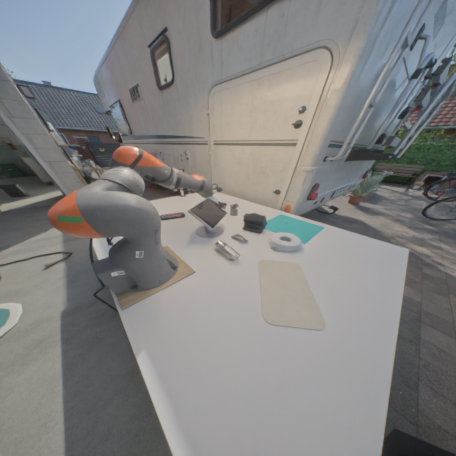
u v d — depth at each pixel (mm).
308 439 280
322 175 1308
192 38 1227
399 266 713
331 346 414
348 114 966
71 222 338
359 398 328
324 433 286
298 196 1226
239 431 286
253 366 372
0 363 801
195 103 1537
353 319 482
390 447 577
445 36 1252
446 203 3622
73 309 1071
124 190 490
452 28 1248
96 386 734
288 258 744
